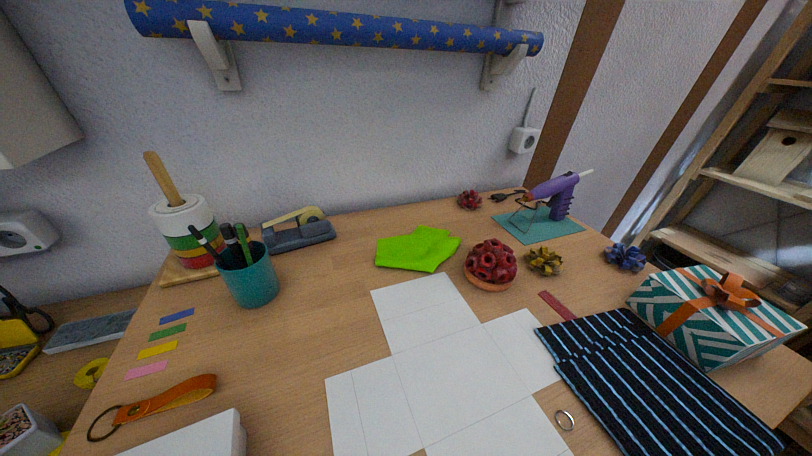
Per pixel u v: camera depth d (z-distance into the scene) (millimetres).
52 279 514
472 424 293
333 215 650
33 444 313
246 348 355
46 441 324
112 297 542
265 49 433
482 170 768
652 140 1000
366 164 622
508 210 708
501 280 446
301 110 505
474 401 312
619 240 1443
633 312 435
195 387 288
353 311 414
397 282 470
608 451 276
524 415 302
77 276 528
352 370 336
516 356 362
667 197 1219
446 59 549
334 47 466
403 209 688
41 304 533
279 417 290
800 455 928
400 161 650
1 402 375
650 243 1587
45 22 334
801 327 332
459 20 515
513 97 662
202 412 290
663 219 1505
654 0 647
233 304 414
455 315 415
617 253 543
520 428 291
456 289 461
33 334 432
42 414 366
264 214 600
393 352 359
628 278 503
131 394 301
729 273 378
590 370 340
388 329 389
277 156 538
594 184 1028
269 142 517
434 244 544
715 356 338
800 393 332
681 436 281
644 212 1353
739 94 1041
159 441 226
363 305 424
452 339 379
